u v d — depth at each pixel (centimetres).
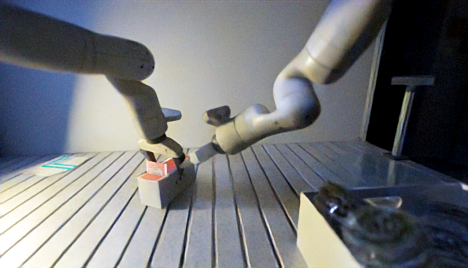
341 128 102.3
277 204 53.8
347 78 95.5
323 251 30.4
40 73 84.6
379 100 252.1
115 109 91.0
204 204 54.4
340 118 100.7
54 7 78.7
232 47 87.8
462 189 39.3
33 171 75.6
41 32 23.9
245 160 82.6
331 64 26.2
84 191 61.8
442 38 181.7
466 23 177.8
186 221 48.1
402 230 21.2
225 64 89.5
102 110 90.7
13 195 60.7
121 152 94.3
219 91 92.5
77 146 94.3
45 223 48.4
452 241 27.6
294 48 89.9
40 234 45.0
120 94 41.2
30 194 61.0
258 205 55.5
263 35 87.4
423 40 194.7
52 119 90.1
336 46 24.6
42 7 78.5
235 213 50.6
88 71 30.7
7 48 22.7
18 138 91.2
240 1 83.1
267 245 40.7
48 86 86.2
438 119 203.4
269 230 44.9
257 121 36.9
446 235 28.2
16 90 85.7
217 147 44.4
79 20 80.5
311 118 32.5
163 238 43.0
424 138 208.2
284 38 88.4
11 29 22.1
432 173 68.8
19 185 66.4
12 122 89.1
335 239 27.2
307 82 34.2
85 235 44.3
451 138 210.3
